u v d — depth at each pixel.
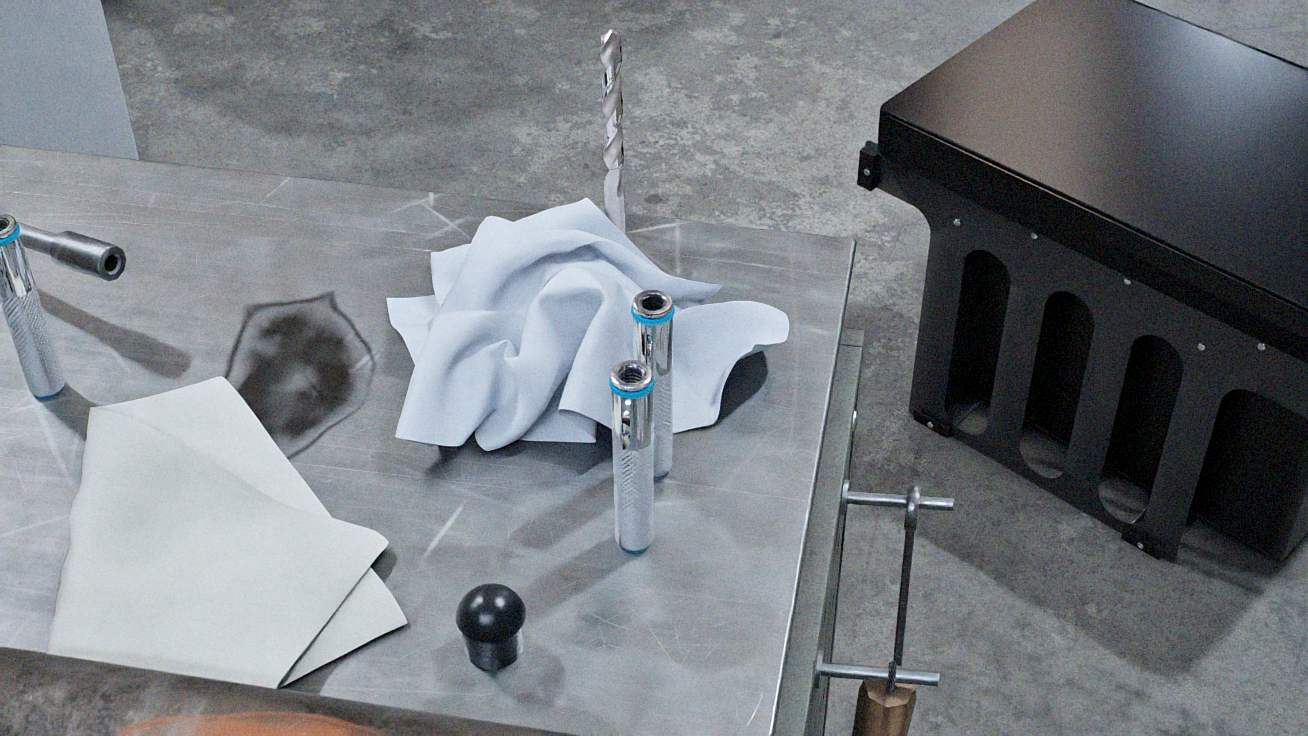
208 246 0.812
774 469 0.701
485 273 0.715
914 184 1.737
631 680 0.623
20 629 0.642
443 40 2.499
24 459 0.708
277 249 0.810
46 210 0.833
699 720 0.610
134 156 1.838
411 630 0.641
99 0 1.717
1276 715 1.614
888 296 2.067
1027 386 1.770
